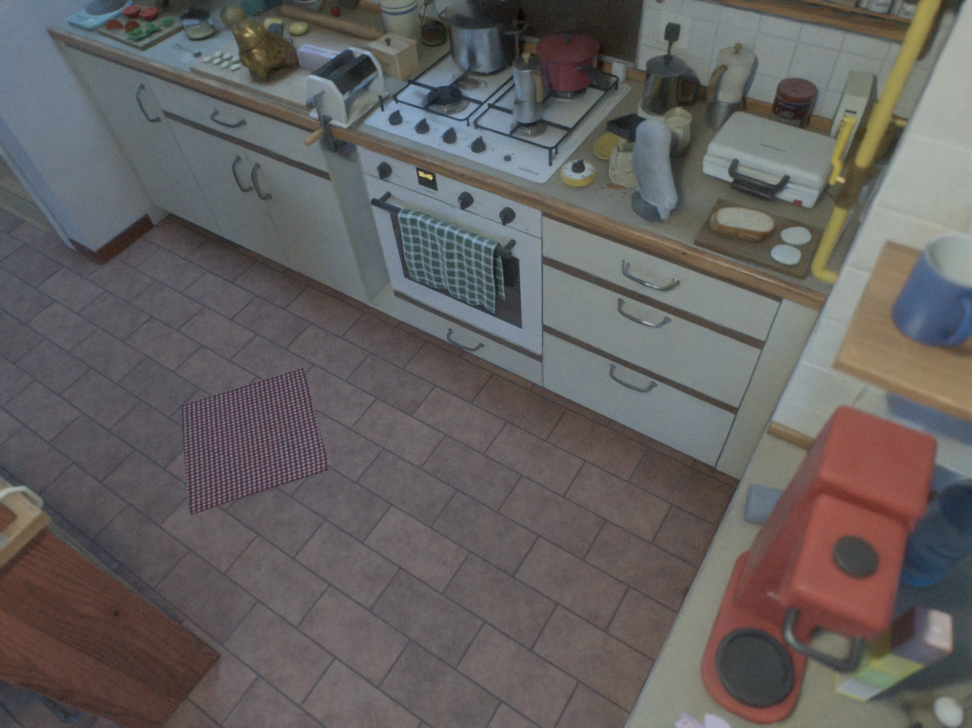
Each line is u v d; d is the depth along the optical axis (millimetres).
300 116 1916
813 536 654
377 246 2439
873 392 1007
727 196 1590
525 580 1973
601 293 1771
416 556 2038
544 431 2280
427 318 2368
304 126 1970
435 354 2512
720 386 1769
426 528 2092
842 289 912
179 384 2499
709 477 2138
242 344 2601
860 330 742
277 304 2721
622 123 1559
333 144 1908
